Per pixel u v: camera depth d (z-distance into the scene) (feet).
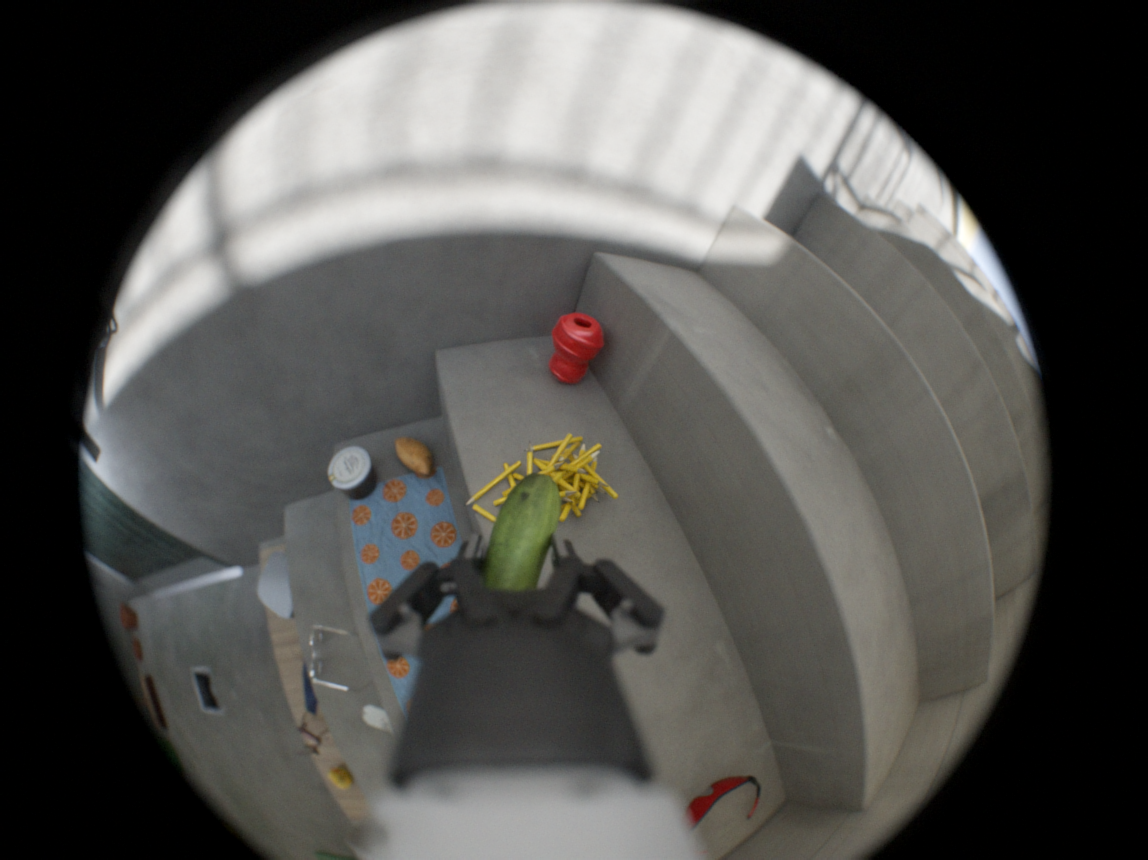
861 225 0.765
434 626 0.352
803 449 0.891
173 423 0.620
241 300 0.581
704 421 1.029
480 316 1.418
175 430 0.657
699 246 1.393
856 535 0.778
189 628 1.351
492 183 0.787
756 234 1.081
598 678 0.226
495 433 1.297
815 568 0.704
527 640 0.242
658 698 0.918
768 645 0.904
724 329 1.172
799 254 0.925
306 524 1.857
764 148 0.663
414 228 0.836
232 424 1.006
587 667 0.233
